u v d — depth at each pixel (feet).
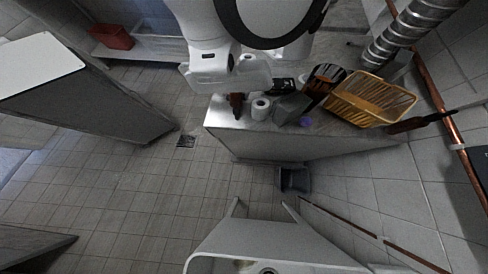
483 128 0.905
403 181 1.329
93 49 5.253
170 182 3.948
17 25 3.606
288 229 1.839
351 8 1.969
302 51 1.443
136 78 5.489
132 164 4.140
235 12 0.359
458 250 0.938
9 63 1.889
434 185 1.104
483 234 0.850
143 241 3.396
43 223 3.525
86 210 3.649
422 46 1.327
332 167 2.513
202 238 3.432
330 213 2.219
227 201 3.767
